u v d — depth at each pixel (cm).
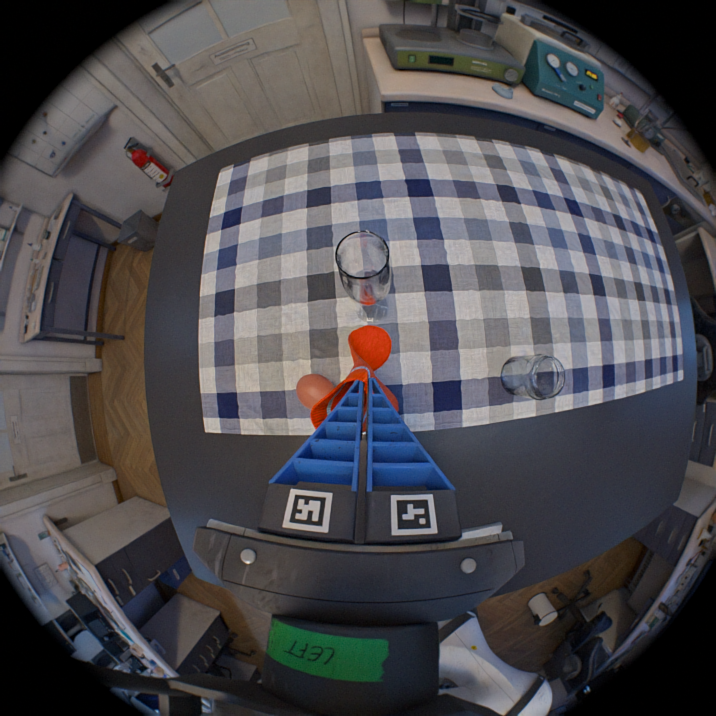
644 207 33.9
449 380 42.1
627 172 34.3
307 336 44.9
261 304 46.0
